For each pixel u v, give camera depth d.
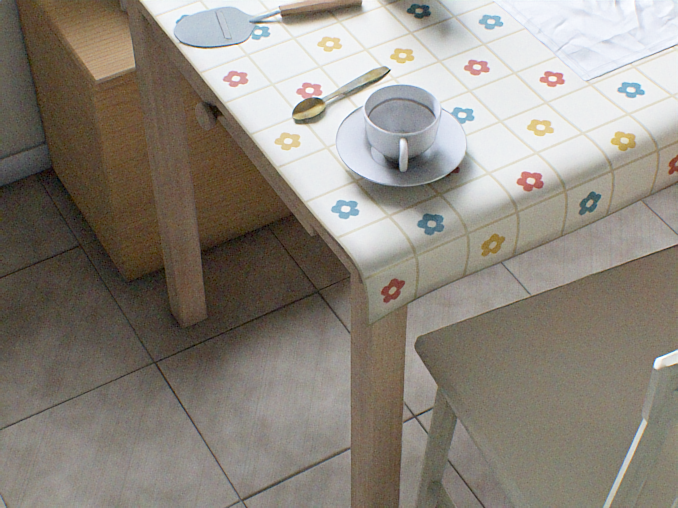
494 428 1.547
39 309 2.279
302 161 1.429
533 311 1.667
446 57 1.545
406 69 1.531
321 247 2.371
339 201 1.387
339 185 1.404
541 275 2.321
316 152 1.438
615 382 1.591
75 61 2.041
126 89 2.045
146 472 2.053
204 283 2.315
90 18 2.087
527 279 2.315
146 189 2.200
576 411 1.563
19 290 2.309
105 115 2.057
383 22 1.590
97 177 2.208
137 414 2.128
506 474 1.507
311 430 2.104
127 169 2.150
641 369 1.604
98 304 2.285
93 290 2.307
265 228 2.404
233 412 2.129
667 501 1.479
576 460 1.516
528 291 2.297
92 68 2.004
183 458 2.070
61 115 2.273
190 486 2.035
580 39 1.564
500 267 2.334
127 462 2.066
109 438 2.097
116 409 2.135
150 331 2.243
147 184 2.194
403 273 1.344
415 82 1.515
